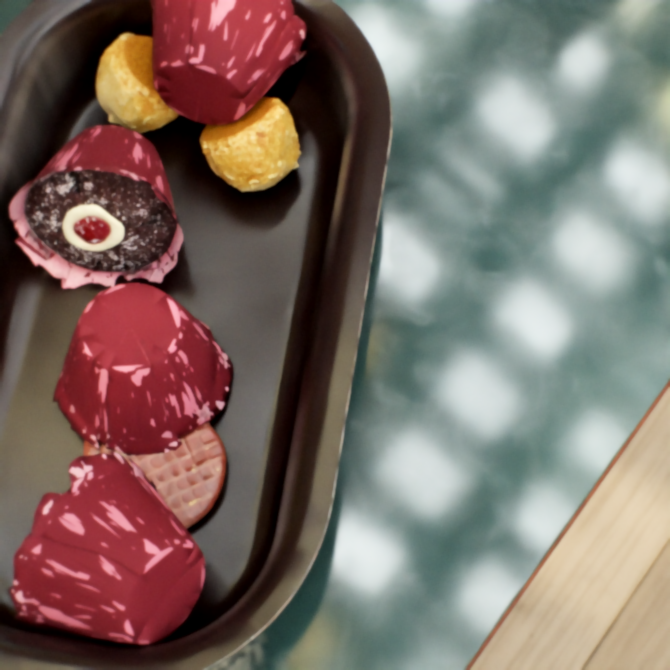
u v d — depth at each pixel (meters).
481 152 0.747
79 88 0.750
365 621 0.650
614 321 0.708
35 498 0.670
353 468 0.679
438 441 0.684
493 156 0.746
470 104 0.758
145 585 0.572
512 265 0.721
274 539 0.607
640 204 0.734
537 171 0.742
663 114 0.755
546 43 0.773
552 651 1.105
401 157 0.746
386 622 0.650
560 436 0.685
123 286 0.649
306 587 0.656
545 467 0.679
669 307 0.711
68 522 0.579
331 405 0.618
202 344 0.661
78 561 0.574
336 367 0.625
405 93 0.761
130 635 0.577
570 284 0.717
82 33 0.720
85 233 0.677
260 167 0.698
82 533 0.576
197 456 0.666
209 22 0.666
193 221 0.727
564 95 0.760
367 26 0.778
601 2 0.784
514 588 0.656
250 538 0.662
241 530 0.664
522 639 1.108
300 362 0.692
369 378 0.697
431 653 0.644
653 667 1.100
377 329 0.707
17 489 0.672
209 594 0.652
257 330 0.703
